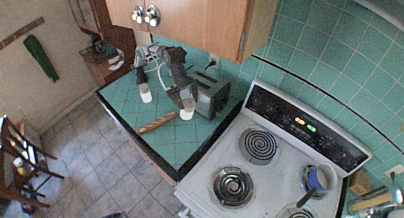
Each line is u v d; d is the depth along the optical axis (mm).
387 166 349
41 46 1182
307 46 451
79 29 1550
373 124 369
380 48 236
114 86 997
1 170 629
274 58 587
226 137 733
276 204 509
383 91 287
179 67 528
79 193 1250
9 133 744
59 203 1128
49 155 1353
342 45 346
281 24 471
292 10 406
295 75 561
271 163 635
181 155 668
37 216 950
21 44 976
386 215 299
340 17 296
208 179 598
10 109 1135
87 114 1997
